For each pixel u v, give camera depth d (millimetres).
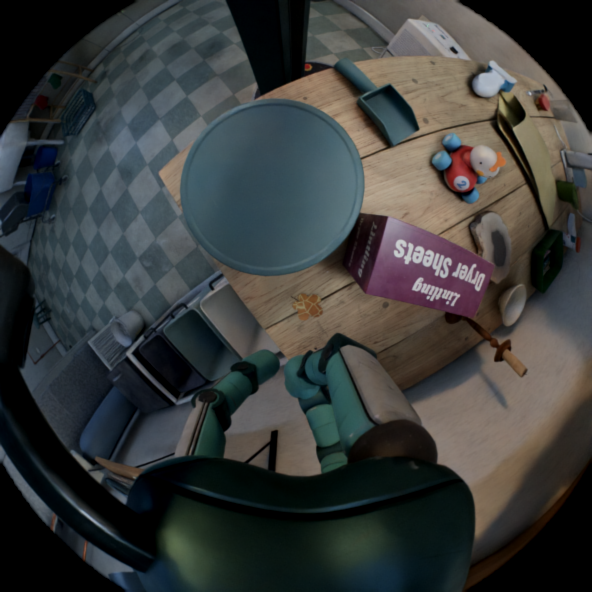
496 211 236
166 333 741
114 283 1229
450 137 179
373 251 183
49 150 502
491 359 317
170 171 223
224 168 138
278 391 660
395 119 193
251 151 134
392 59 141
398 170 228
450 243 166
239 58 629
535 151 122
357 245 230
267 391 688
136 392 810
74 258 1114
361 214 229
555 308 230
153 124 785
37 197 548
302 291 301
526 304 321
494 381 276
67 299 1281
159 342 922
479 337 349
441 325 331
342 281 295
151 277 1220
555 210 200
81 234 1037
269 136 129
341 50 603
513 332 311
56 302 1296
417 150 212
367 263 193
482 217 229
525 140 123
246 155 135
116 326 1211
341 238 163
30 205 503
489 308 318
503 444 168
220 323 748
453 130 187
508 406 213
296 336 334
